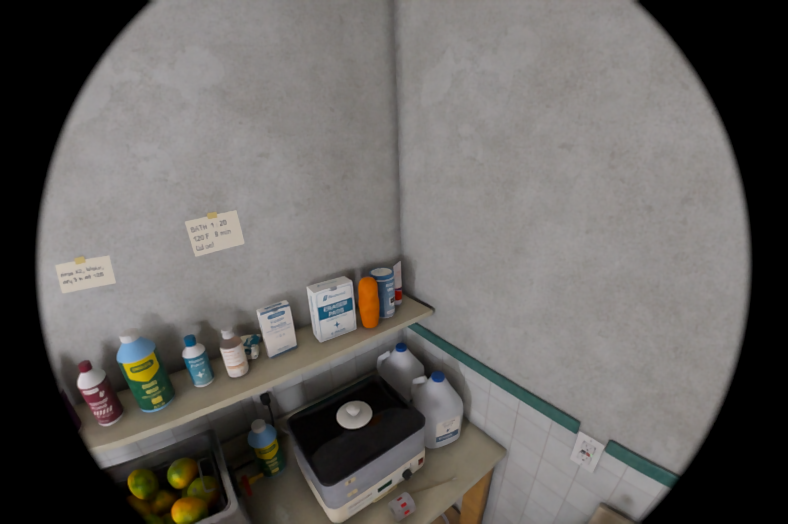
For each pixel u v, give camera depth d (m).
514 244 0.793
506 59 0.678
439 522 1.272
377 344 1.259
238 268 0.851
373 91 0.953
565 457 0.804
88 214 0.604
